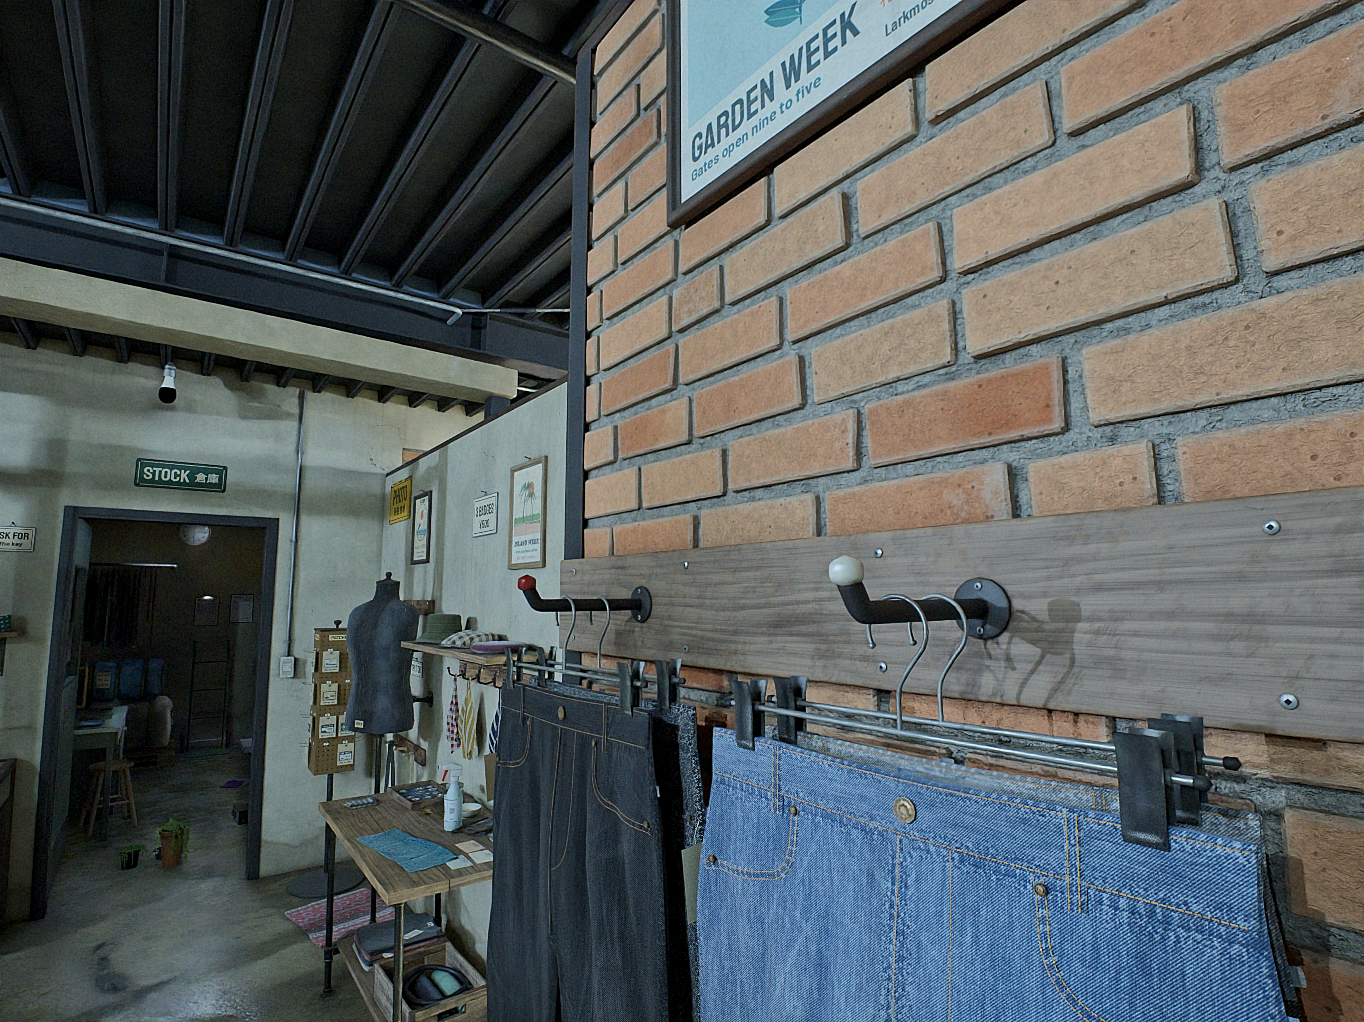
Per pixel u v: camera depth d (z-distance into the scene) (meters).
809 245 0.734
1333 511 0.363
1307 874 0.377
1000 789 0.433
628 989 0.661
